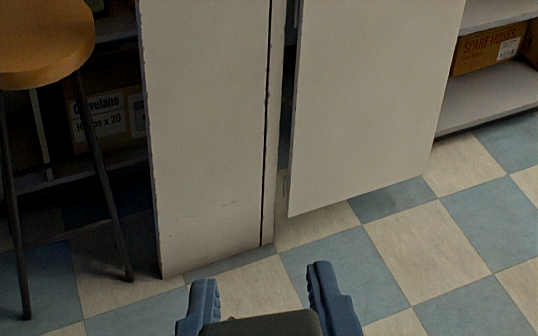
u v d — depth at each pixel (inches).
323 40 62.56
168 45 56.91
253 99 64.27
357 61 65.90
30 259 74.45
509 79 97.14
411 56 68.70
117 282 72.82
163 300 71.46
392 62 68.03
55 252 75.30
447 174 87.35
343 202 82.90
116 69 79.34
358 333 8.48
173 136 62.70
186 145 63.98
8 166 59.58
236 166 68.36
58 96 85.58
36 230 77.42
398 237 79.30
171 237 70.19
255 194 71.91
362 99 69.23
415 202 83.49
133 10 73.96
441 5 66.43
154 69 57.67
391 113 72.35
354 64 65.96
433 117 75.74
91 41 58.07
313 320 6.16
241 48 60.29
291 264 75.69
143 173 84.73
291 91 98.27
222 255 75.28
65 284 72.31
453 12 67.68
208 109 62.64
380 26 64.58
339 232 79.41
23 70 53.43
